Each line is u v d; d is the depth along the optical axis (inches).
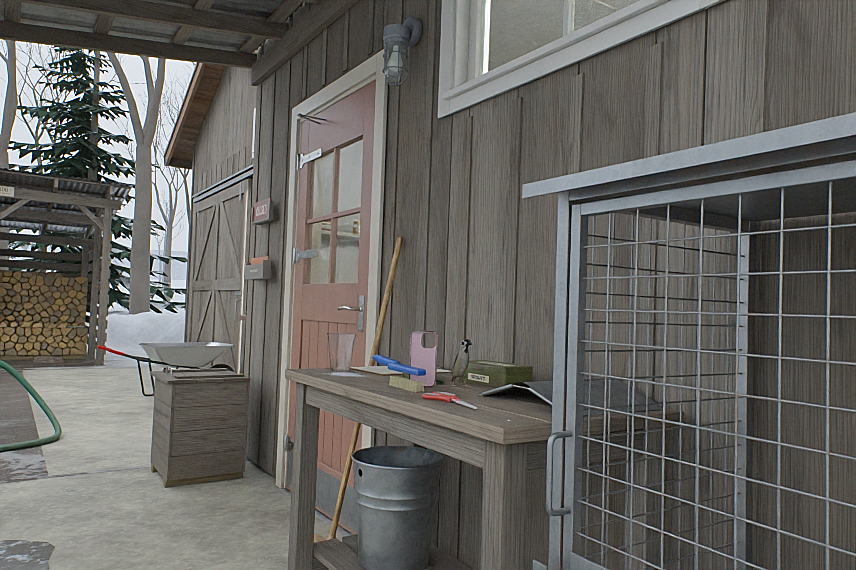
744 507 51.26
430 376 66.62
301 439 77.43
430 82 95.39
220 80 344.56
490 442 47.45
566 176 37.84
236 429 140.97
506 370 67.43
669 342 59.20
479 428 46.85
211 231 338.76
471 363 71.53
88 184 366.46
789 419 50.05
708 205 45.77
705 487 55.60
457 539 84.34
